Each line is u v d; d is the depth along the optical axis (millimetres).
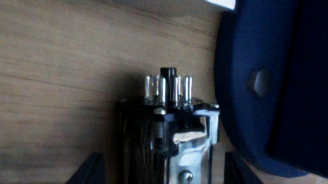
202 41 188
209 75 194
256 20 185
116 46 157
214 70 196
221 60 190
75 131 150
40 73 138
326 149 171
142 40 165
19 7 131
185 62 183
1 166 133
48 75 140
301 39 194
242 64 185
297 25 199
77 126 150
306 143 180
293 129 188
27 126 138
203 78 192
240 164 110
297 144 184
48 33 138
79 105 150
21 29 132
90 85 152
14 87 133
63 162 148
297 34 197
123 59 160
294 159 184
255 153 204
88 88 151
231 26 186
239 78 186
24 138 137
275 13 189
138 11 162
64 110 146
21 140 137
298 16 200
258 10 185
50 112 142
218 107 147
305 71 188
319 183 284
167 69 148
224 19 193
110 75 157
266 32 186
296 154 184
